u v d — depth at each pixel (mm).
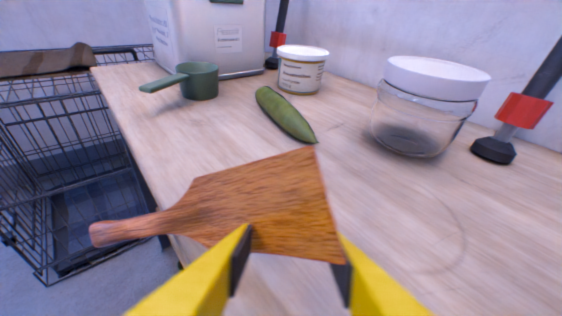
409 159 297
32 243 743
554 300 163
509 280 173
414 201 235
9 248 838
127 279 780
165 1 390
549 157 327
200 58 444
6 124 867
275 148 296
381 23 483
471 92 232
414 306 54
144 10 1051
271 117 360
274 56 590
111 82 442
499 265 182
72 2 902
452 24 396
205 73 376
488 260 185
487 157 300
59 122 964
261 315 142
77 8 918
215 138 305
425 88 237
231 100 413
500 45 359
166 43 454
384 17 475
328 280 163
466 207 233
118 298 732
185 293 53
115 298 731
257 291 154
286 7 538
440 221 215
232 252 79
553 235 211
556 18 311
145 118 336
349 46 555
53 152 1095
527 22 331
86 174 1178
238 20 454
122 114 341
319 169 75
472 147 319
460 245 195
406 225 208
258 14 473
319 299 152
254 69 531
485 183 267
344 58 575
